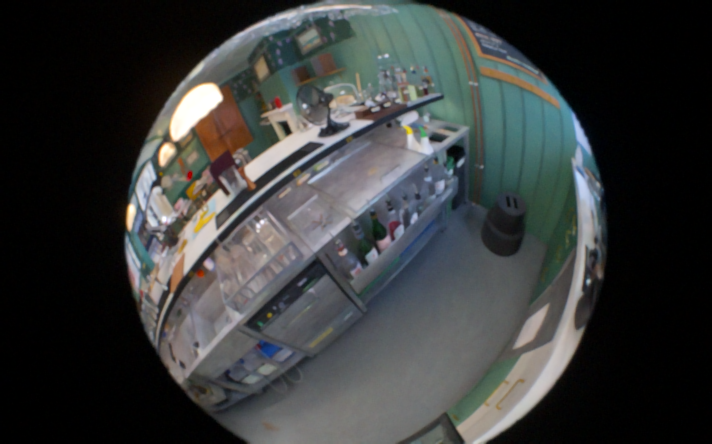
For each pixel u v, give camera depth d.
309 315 0.990
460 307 1.256
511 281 1.225
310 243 0.869
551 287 0.679
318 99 0.757
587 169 0.429
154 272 1.592
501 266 1.332
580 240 0.356
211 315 0.927
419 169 1.045
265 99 2.773
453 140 1.152
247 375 0.927
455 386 0.894
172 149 1.923
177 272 0.634
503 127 1.018
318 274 0.902
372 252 0.935
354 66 1.510
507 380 0.425
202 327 0.784
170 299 0.548
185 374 0.446
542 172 0.953
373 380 1.082
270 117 2.973
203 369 0.570
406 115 1.435
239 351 0.744
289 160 0.885
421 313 1.319
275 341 0.920
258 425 0.773
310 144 0.969
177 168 2.755
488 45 0.454
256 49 1.473
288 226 0.988
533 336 0.549
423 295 1.401
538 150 0.871
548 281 0.742
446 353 1.079
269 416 0.893
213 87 0.960
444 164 1.086
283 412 0.942
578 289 0.258
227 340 0.670
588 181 0.394
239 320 0.694
